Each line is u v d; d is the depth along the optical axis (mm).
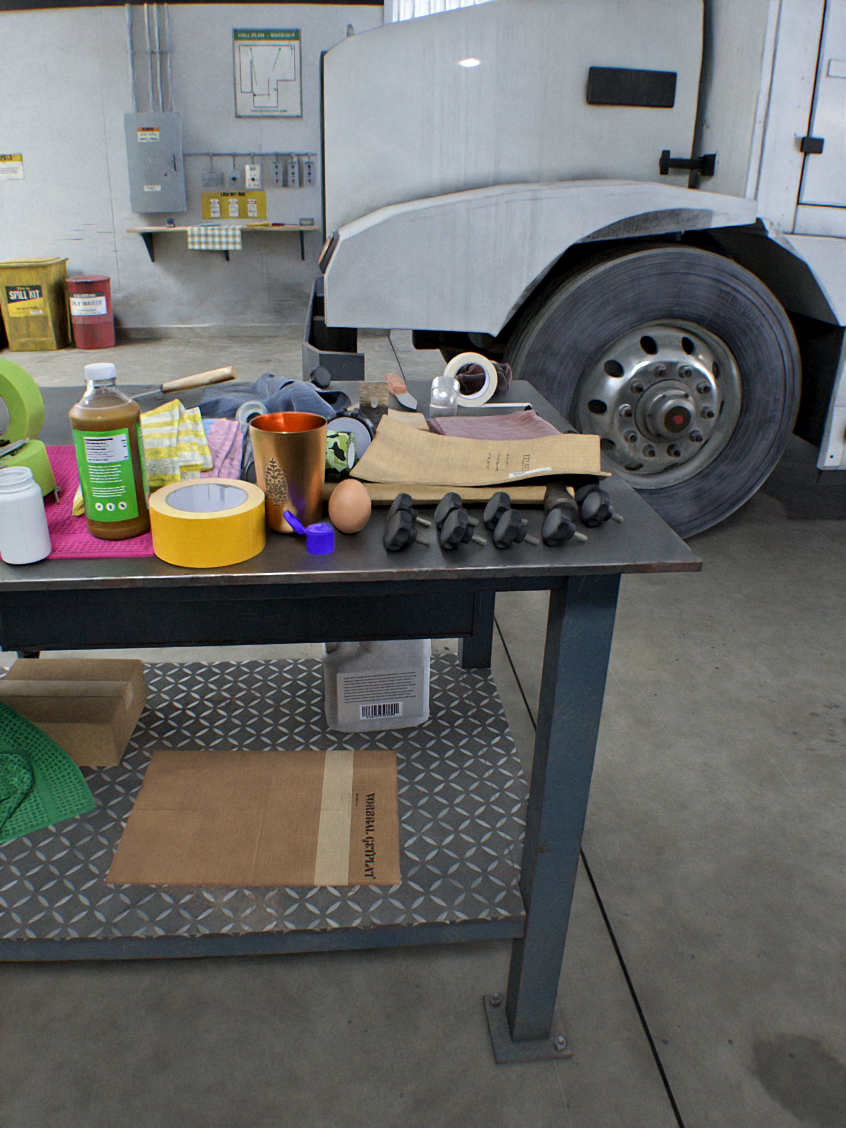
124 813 1231
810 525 3148
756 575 2726
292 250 6539
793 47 2349
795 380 2678
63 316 6293
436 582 847
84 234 6312
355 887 1112
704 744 1887
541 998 1154
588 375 2687
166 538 754
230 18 5764
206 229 6122
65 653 2200
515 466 1032
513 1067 1165
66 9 5606
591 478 902
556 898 1063
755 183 2519
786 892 1474
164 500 775
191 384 1355
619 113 2735
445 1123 1085
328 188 2875
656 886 1493
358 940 1068
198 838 1183
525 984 1136
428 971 1321
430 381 1487
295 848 1172
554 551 809
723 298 2533
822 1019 1227
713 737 1912
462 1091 1130
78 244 6339
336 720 1423
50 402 1326
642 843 1595
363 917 1065
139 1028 1204
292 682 1574
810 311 2700
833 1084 1124
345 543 818
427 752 1387
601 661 905
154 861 1138
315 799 1268
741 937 1382
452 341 4552
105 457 767
